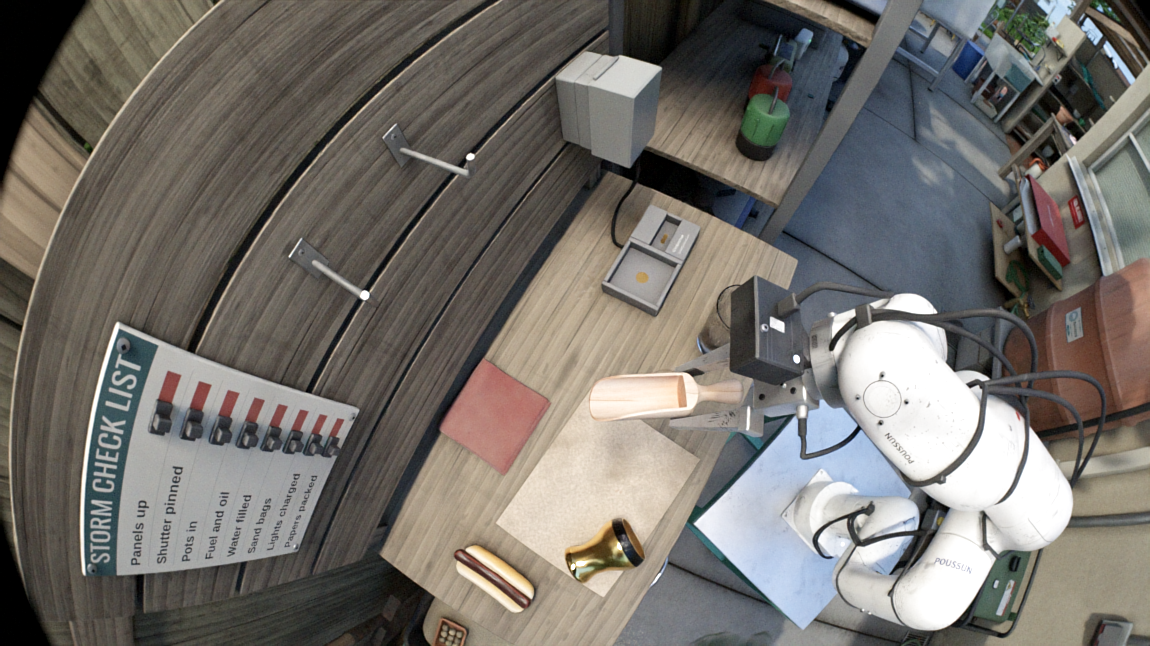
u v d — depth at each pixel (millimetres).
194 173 117
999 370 1113
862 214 1782
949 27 1575
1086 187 910
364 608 818
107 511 83
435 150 316
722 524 675
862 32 316
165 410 138
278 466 275
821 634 1234
